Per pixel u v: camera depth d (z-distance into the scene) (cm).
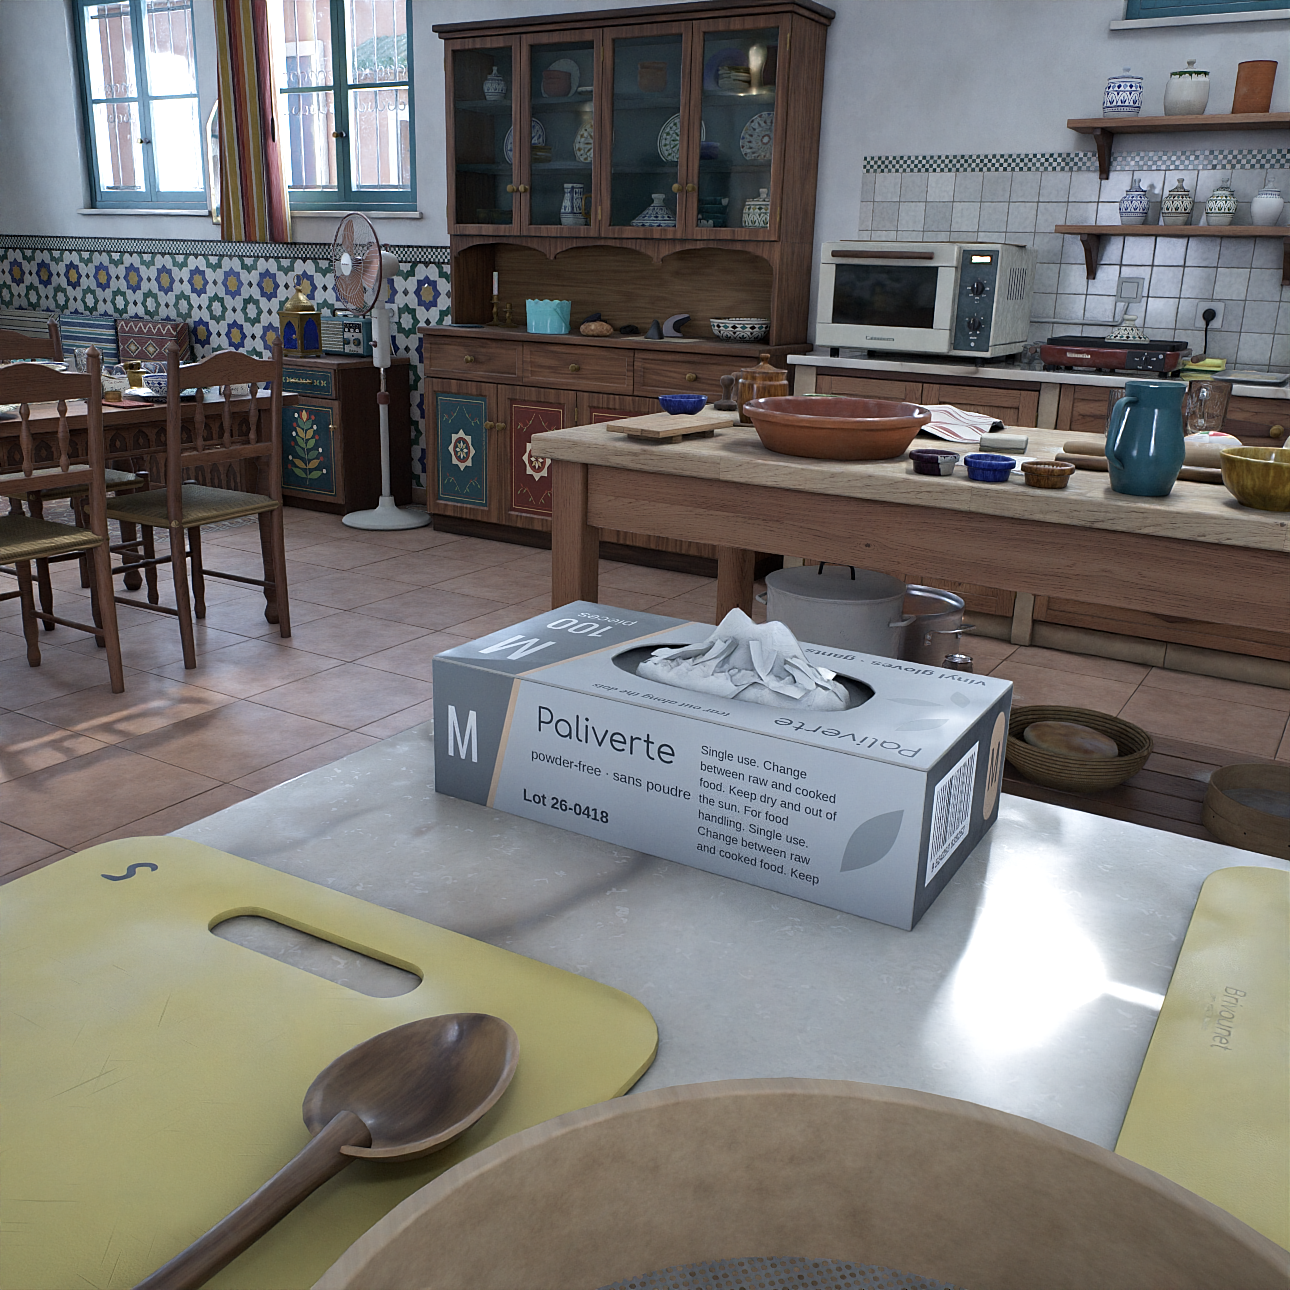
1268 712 352.1
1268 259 397.9
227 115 587.7
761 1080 26.1
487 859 48.3
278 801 52.9
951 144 440.4
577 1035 36.8
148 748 304.2
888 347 412.9
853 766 43.6
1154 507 187.9
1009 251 397.7
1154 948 43.4
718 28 442.5
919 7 435.3
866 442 220.5
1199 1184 31.5
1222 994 39.9
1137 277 418.9
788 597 266.7
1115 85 394.1
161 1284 25.9
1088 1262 24.7
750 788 45.9
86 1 655.9
